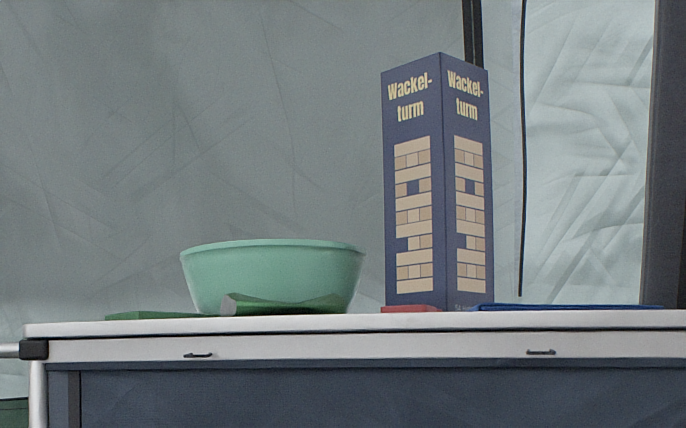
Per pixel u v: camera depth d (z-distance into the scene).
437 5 0.953
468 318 0.593
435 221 0.804
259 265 0.854
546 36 0.965
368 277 1.167
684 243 0.958
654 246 0.993
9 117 1.193
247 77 1.063
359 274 0.912
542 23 0.958
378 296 1.176
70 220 1.258
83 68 1.114
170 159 1.159
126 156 1.175
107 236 1.252
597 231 1.079
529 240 1.111
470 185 0.815
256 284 0.862
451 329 0.606
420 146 0.814
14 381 1.464
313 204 1.137
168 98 1.108
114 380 0.703
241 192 1.156
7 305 1.375
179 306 1.273
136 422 0.698
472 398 0.608
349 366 0.633
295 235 1.167
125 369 0.694
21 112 1.182
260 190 1.147
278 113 1.081
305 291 0.864
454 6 0.950
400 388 0.625
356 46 1.005
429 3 0.954
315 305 0.732
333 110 1.060
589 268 1.105
